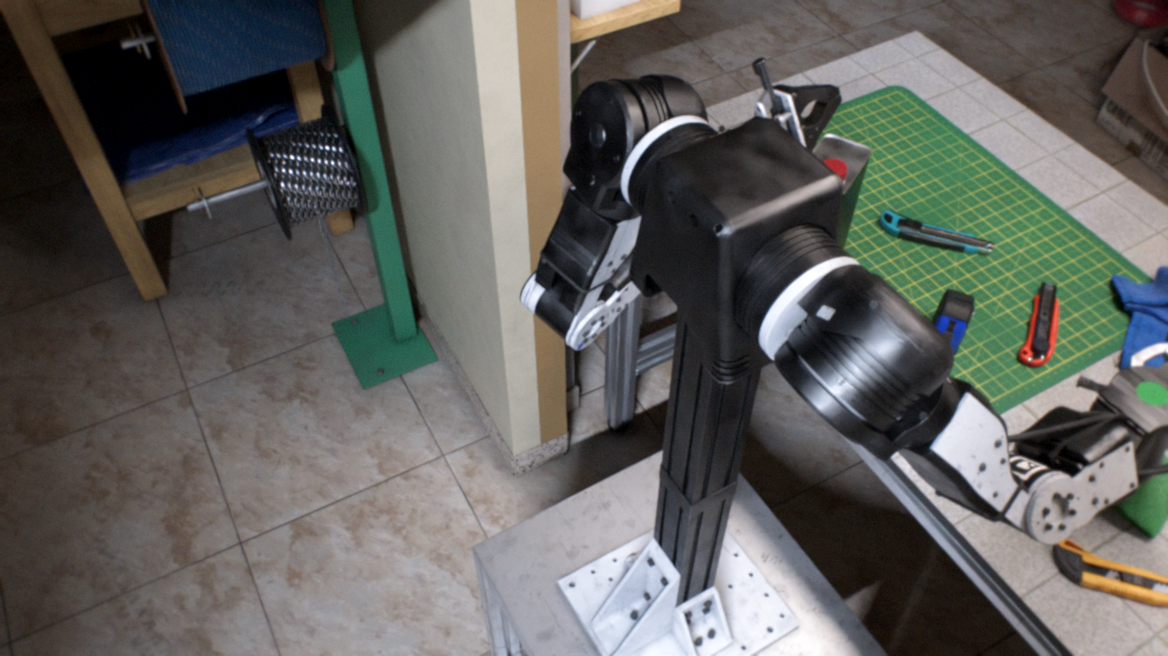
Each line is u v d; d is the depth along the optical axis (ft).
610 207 2.969
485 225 5.000
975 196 4.855
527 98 4.451
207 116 7.579
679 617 4.090
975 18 10.389
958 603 6.040
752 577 4.438
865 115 5.283
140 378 7.179
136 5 6.157
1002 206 4.807
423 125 5.391
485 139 4.494
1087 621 3.408
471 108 4.480
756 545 4.580
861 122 5.242
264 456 6.736
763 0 10.602
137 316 7.578
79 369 7.232
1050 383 4.086
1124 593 3.450
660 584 4.055
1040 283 4.465
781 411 6.999
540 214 5.013
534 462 6.609
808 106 5.350
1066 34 10.198
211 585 6.106
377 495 6.537
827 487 6.586
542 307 3.339
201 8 4.790
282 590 6.086
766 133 2.563
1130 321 4.314
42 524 6.382
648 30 10.209
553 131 4.667
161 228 8.228
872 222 4.728
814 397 2.256
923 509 3.884
